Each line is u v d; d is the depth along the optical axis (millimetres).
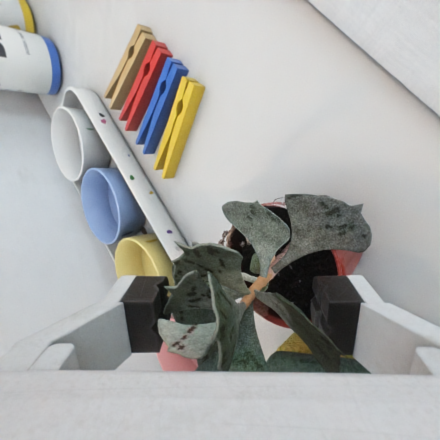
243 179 184
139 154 252
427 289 130
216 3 170
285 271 128
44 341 64
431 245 125
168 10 195
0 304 253
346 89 134
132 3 217
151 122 216
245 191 185
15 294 263
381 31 117
